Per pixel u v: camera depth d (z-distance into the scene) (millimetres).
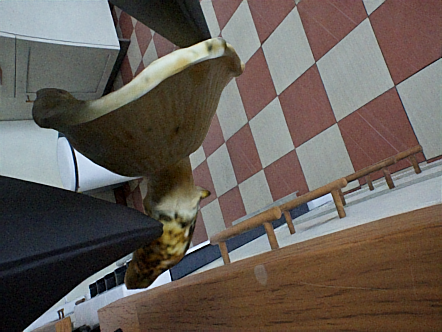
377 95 965
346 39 1016
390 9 913
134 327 385
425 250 117
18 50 1883
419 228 118
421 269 119
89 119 57
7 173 2351
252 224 347
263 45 1288
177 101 66
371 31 956
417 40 874
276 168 1321
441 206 137
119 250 65
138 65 2223
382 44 937
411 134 910
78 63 2166
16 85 2134
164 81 60
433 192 323
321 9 1070
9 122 2457
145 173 79
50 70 2127
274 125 1297
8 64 1955
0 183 67
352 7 991
